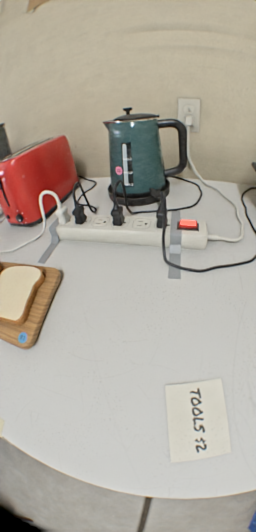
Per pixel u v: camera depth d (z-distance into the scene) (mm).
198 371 200
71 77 405
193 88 425
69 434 132
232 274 309
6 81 359
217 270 316
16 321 211
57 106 483
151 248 359
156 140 399
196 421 152
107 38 304
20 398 153
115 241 364
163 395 180
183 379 194
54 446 114
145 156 402
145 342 231
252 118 457
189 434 140
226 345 222
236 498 218
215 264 326
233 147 543
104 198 511
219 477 89
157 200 477
